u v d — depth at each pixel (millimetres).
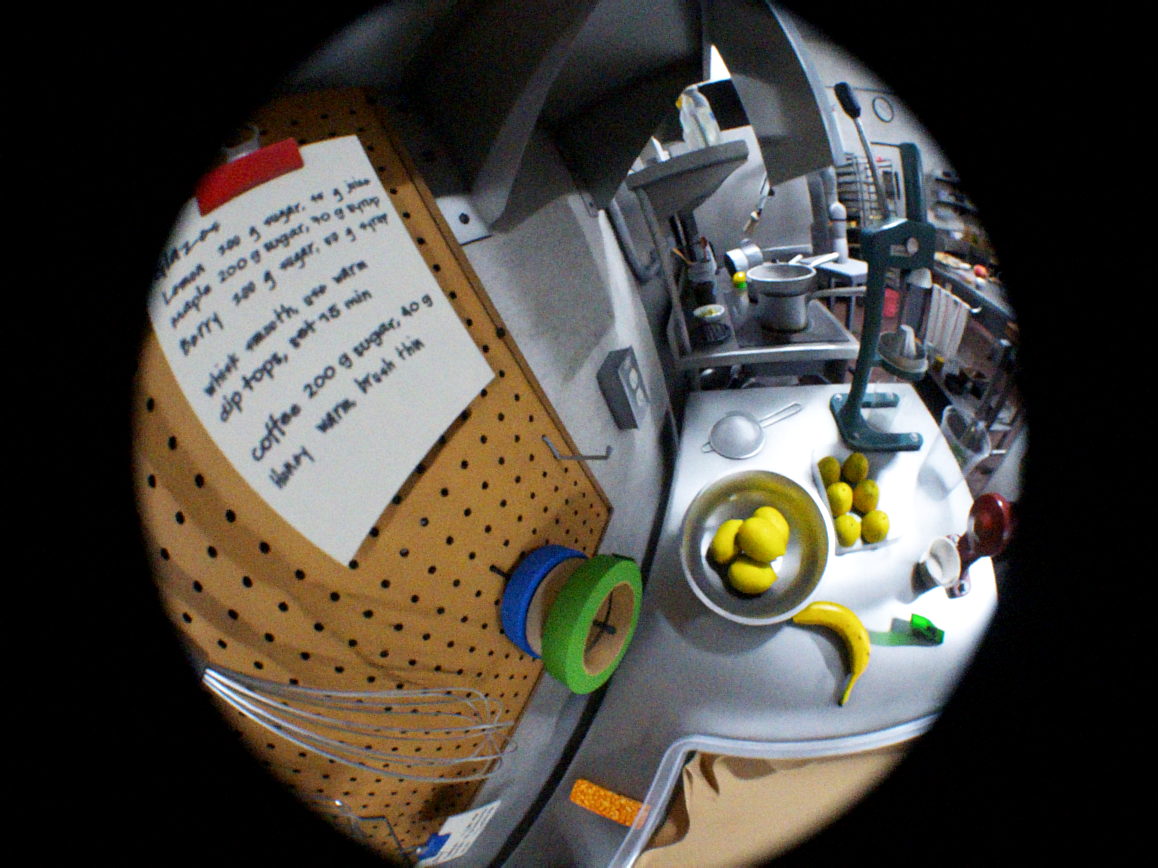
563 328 308
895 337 185
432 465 145
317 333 57
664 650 275
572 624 124
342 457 69
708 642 254
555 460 254
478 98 88
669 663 257
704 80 128
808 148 66
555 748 245
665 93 171
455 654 136
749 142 630
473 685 141
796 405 454
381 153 76
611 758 167
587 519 303
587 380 355
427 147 116
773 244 1018
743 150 236
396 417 91
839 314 1583
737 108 774
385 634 97
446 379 112
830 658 133
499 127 112
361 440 77
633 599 187
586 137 283
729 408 563
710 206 1060
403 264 86
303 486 54
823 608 175
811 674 136
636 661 279
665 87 161
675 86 153
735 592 279
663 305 808
